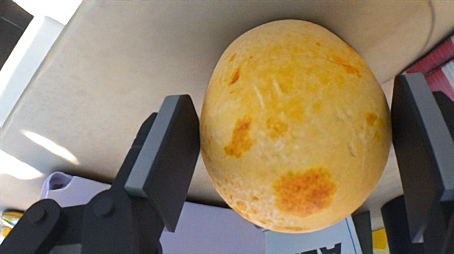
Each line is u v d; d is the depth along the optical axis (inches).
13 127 6.88
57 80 5.37
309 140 2.47
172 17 4.08
